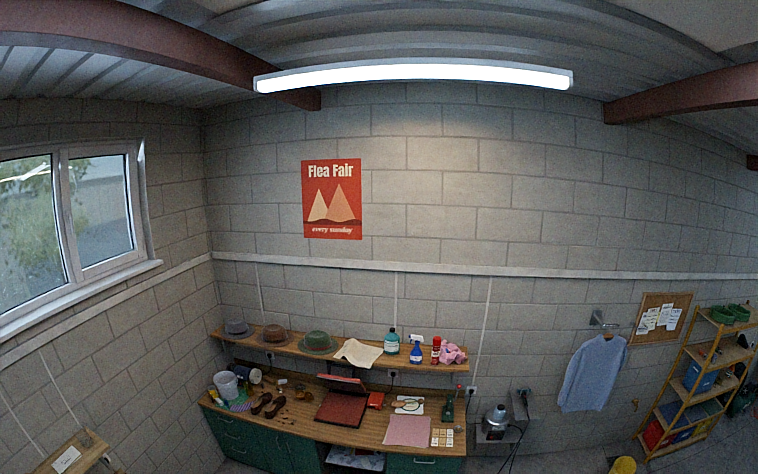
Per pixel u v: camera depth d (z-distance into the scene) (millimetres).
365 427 2024
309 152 2051
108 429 1209
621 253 1751
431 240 2040
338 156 2020
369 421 2088
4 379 575
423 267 2066
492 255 1977
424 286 2132
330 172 2053
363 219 2098
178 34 679
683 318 1680
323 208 2130
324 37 1066
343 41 1114
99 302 1321
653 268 1700
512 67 865
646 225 1645
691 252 1564
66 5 260
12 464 384
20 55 350
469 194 1908
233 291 2500
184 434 1921
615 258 1771
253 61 1124
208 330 2408
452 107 1781
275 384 2491
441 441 1845
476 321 2120
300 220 2195
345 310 2310
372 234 2113
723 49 301
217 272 2487
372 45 1208
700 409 1527
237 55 1007
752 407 1194
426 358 2066
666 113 902
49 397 847
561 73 825
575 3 530
